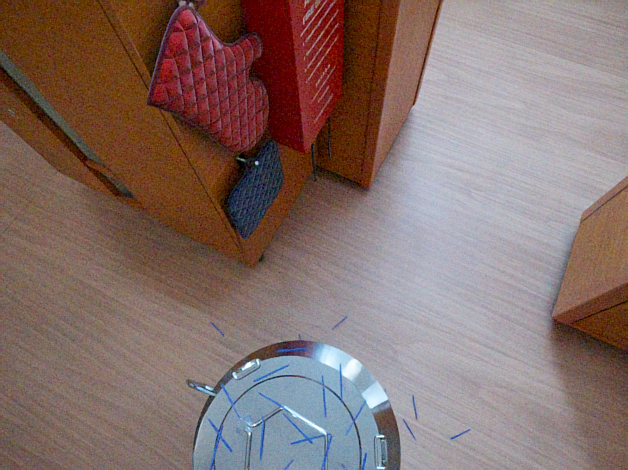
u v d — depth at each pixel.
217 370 1.132
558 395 1.085
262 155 0.832
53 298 1.226
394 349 1.142
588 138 1.405
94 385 1.124
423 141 1.417
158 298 1.218
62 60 0.582
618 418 1.059
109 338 1.174
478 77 1.525
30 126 0.978
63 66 0.598
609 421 1.057
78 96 0.670
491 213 1.301
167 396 1.108
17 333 1.187
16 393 1.121
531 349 1.133
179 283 1.235
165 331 1.178
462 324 1.165
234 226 0.916
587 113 1.447
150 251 1.279
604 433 1.046
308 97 0.768
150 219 1.324
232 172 0.801
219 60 0.560
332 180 1.364
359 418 0.590
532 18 1.640
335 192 1.346
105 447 1.063
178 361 1.144
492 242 1.262
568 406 1.073
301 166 1.161
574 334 1.146
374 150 1.109
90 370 1.140
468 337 1.150
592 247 1.050
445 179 1.355
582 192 1.323
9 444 1.071
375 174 1.308
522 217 1.293
